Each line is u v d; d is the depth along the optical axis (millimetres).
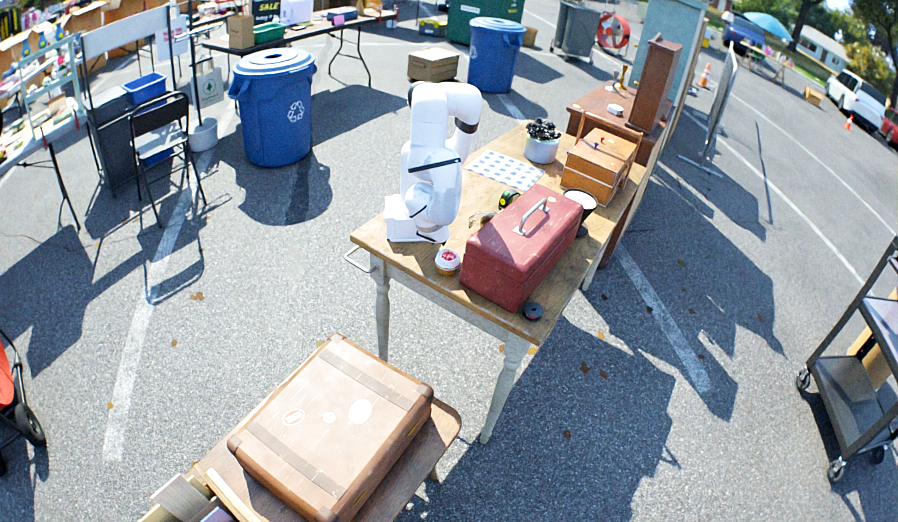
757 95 7980
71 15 3703
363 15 3792
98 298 1741
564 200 1266
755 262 2783
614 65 6521
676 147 4160
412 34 6215
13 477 854
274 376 1671
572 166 1546
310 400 1000
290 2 3200
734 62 3435
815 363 1793
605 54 7098
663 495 1451
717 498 1427
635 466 1555
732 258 2772
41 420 1132
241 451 856
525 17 8903
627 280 2435
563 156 1822
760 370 1996
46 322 1517
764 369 2003
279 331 1850
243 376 1638
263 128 2640
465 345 1953
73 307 1648
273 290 2029
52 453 1051
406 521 1310
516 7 5631
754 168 4243
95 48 1759
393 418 1003
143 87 2338
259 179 2737
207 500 680
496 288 1093
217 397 1533
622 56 7190
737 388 1894
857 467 1459
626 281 2428
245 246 2232
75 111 1705
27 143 1524
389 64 4866
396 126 3542
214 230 2292
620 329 2138
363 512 931
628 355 2011
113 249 2027
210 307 1875
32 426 1012
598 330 2117
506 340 1207
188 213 2375
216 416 1467
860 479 1396
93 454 1145
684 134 4537
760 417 1755
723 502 1410
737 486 1466
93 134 2241
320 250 2294
